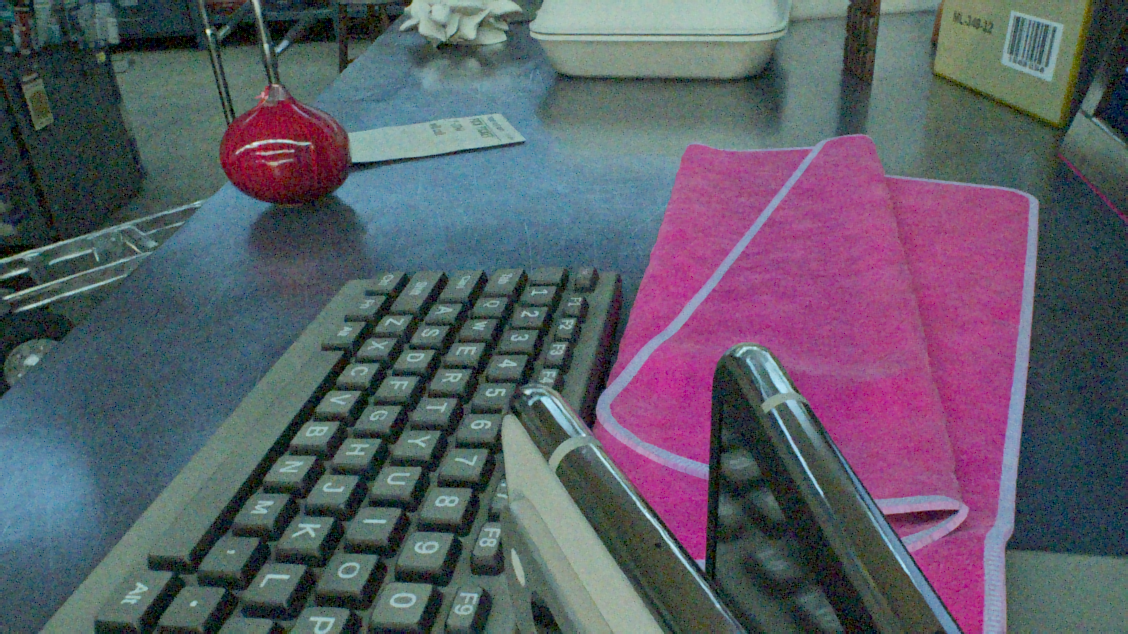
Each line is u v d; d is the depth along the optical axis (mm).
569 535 84
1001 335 359
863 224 442
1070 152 319
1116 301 384
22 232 2977
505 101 730
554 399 90
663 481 283
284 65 5605
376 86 799
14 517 292
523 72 819
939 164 547
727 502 107
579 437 84
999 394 322
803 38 891
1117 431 304
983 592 222
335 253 471
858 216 454
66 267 2947
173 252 483
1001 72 651
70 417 343
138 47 6394
